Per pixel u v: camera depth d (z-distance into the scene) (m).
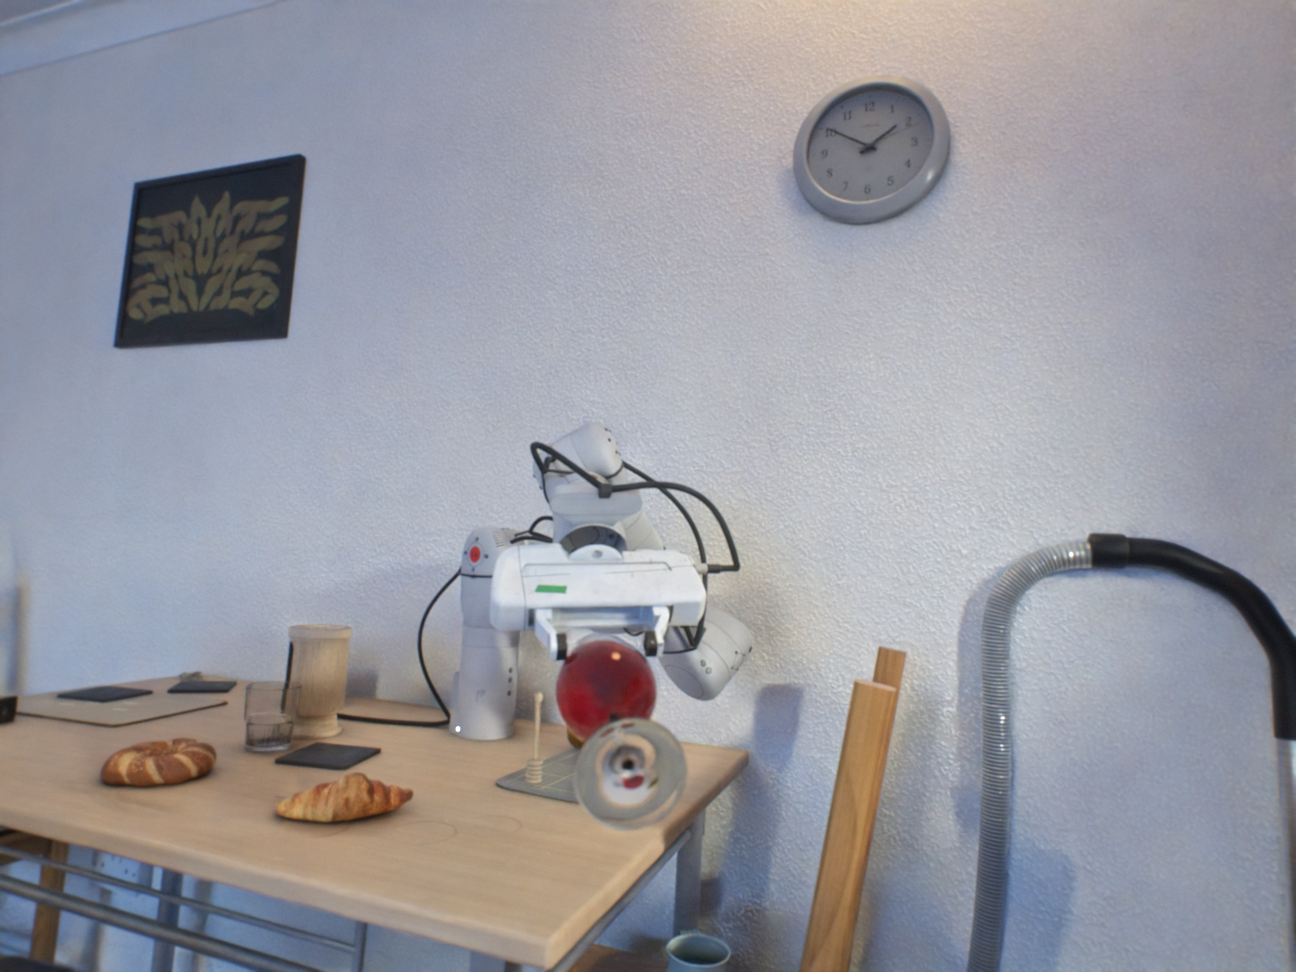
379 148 1.649
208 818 0.788
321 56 1.742
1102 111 1.158
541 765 0.968
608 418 1.384
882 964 1.124
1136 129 1.139
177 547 1.716
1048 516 1.118
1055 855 1.065
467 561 1.224
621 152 1.440
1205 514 1.052
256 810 0.819
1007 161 1.197
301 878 0.662
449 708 1.426
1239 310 1.066
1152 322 1.102
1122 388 1.105
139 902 1.632
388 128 1.647
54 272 1.984
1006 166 1.197
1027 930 1.066
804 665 1.213
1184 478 1.065
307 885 0.656
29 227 2.043
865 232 1.262
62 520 1.860
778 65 1.350
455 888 0.656
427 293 1.558
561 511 0.737
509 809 0.866
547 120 1.507
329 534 1.572
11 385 1.990
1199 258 1.091
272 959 0.728
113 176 1.947
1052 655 1.096
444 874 0.683
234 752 1.037
